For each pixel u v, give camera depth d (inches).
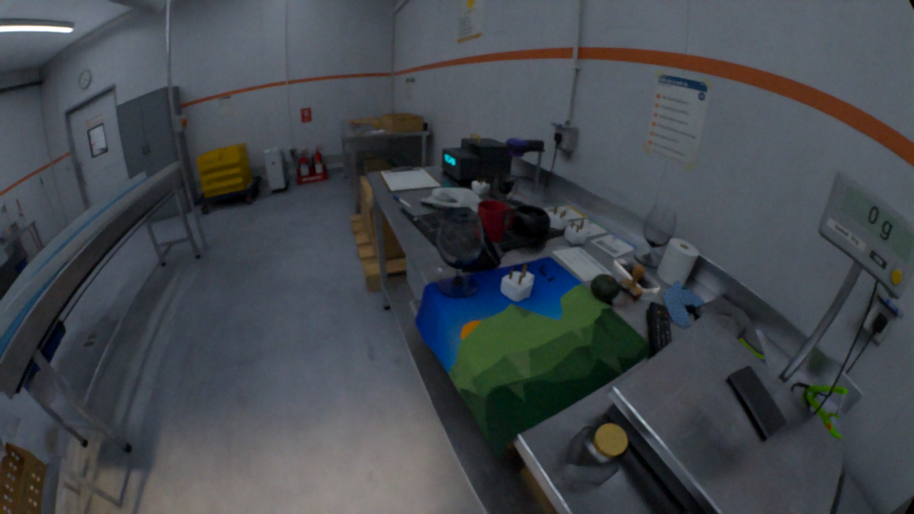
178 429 34.22
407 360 58.20
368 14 124.28
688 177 28.62
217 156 110.20
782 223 17.75
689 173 28.35
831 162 10.61
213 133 122.20
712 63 20.43
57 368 27.35
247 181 130.06
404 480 36.75
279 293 73.04
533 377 17.60
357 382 52.44
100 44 52.37
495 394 16.47
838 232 7.03
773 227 18.91
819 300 13.59
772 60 13.27
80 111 65.02
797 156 14.45
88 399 22.87
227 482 29.59
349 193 139.44
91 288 59.20
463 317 22.33
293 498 30.91
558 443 13.55
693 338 16.06
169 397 39.19
